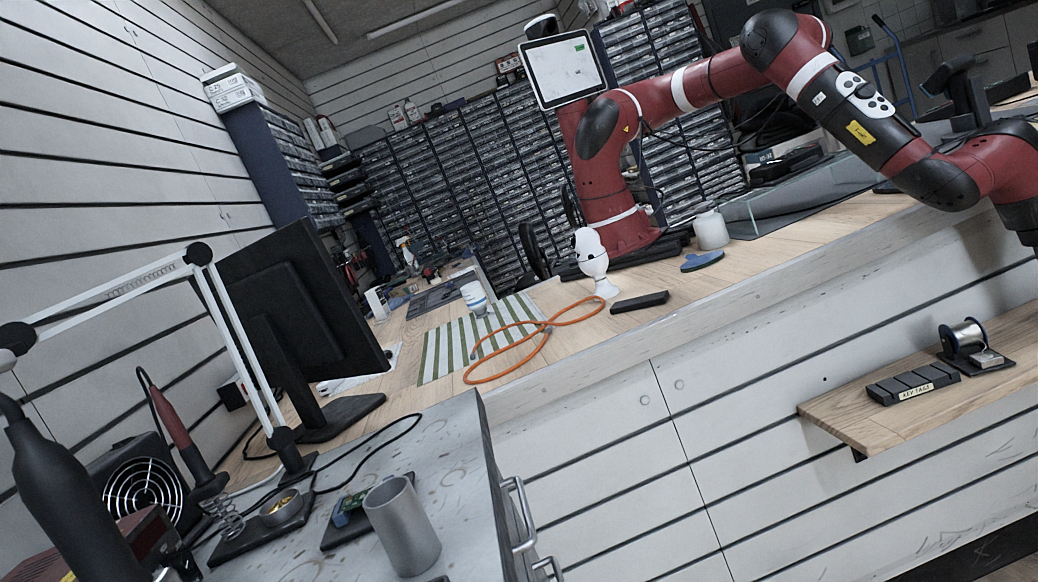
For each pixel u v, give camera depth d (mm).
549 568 1024
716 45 3703
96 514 384
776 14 976
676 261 1245
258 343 1120
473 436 703
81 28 1362
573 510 1011
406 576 480
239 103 2055
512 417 934
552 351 1008
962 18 4053
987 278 1028
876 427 882
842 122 911
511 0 4319
